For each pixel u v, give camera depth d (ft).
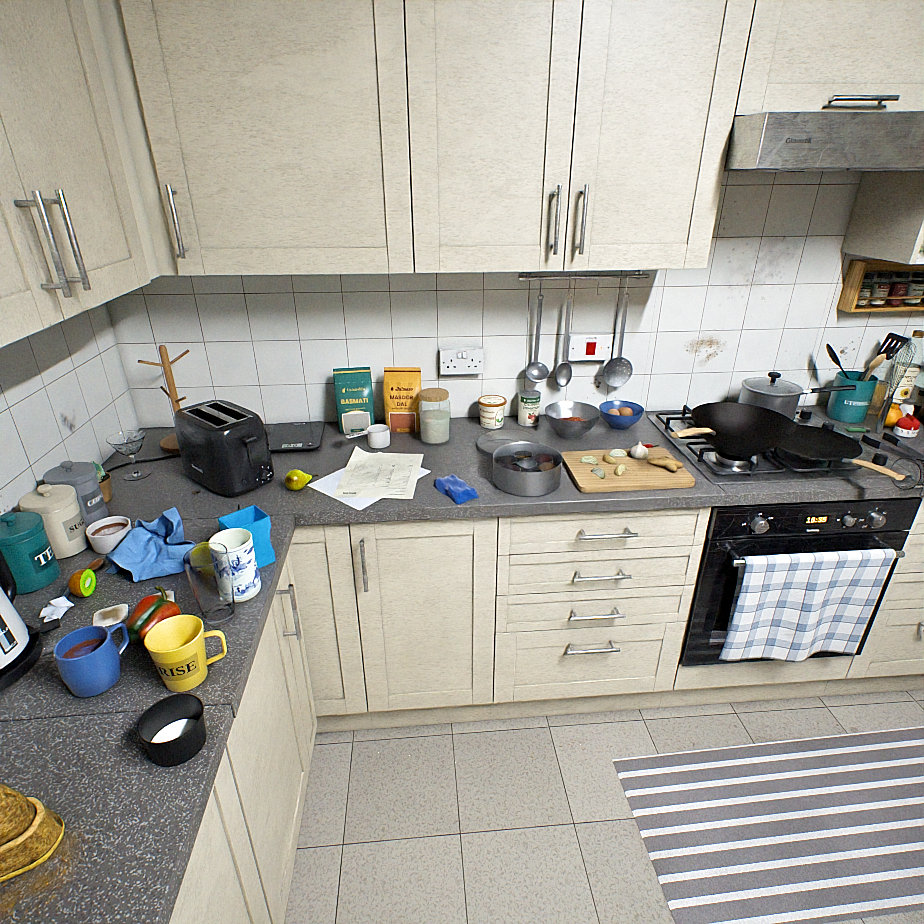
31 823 2.443
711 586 5.703
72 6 3.726
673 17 4.464
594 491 5.246
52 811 2.581
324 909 4.971
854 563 5.460
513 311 6.353
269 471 5.354
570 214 4.997
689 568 5.672
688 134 4.825
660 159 4.888
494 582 5.540
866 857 5.340
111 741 2.976
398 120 4.581
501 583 5.552
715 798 5.822
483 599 5.619
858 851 5.385
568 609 5.794
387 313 6.244
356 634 5.671
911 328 6.855
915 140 4.538
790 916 4.919
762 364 6.890
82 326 5.519
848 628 5.846
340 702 6.052
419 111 4.567
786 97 4.754
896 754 6.270
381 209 4.868
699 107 4.745
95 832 2.572
